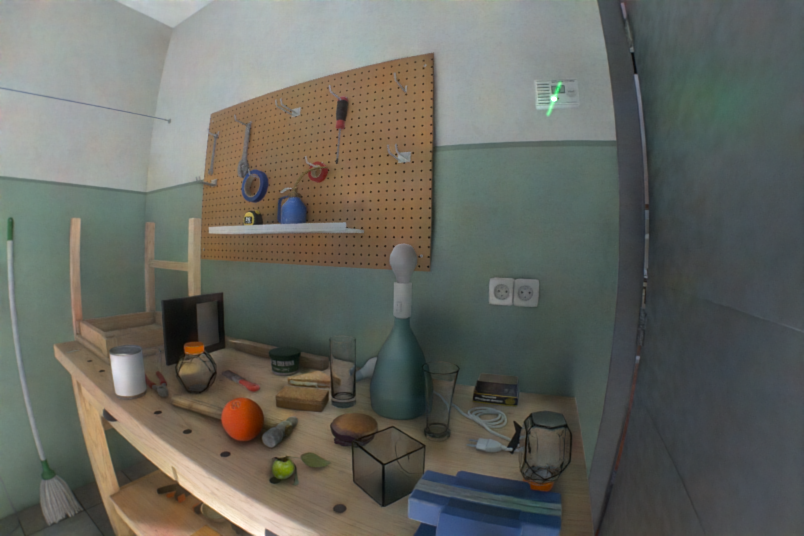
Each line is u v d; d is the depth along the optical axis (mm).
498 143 840
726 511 218
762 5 174
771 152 214
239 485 418
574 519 361
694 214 423
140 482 999
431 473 319
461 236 884
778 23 161
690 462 337
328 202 1015
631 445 643
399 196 924
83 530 830
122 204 1399
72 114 1083
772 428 188
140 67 1367
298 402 693
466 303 883
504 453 546
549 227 798
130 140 1398
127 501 872
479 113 856
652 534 381
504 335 845
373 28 974
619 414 719
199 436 530
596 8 715
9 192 863
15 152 865
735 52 244
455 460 530
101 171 1272
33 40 822
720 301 330
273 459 500
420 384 692
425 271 924
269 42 1155
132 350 645
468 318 881
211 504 530
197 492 547
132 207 1454
